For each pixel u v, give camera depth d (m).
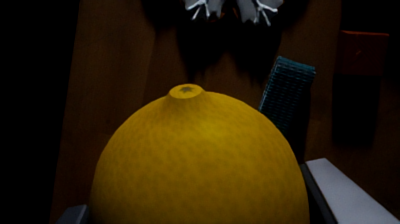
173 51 0.233
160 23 0.229
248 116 0.071
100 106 0.244
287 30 0.227
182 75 0.237
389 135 0.242
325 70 0.233
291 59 0.232
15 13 1.114
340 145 0.245
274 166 0.066
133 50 0.234
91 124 0.248
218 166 0.061
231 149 0.063
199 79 0.237
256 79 0.236
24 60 1.151
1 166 1.247
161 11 0.227
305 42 0.229
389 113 0.238
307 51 0.230
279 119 0.231
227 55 0.233
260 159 0.065
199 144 0.063
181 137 0.064
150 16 0.228
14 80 1.168
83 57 0.236
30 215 1.291
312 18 0.225
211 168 0.061
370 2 0.221
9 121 1.204
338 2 0.222
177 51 0.233
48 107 1.187
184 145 0.063
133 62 0.236
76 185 0.260
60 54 1.142
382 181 0.251
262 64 0.233
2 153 1.234
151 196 0.060
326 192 0.075
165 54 0.234
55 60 1.147
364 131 0.242
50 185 1.259
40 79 1.164
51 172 1.246
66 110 0.246
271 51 0.231
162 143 0.064
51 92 1.174
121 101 0.243
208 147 0.062
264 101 0.227
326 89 0.236
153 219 0.059
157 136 0.065
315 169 0.083
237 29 0.228
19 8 1.110
